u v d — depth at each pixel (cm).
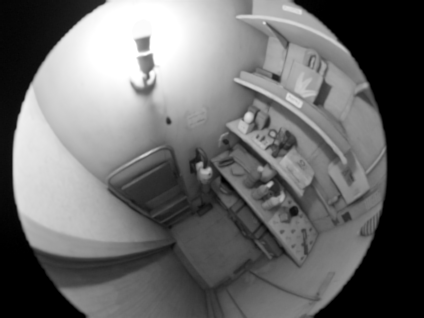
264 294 40.0
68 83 10.2
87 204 25.7
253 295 46.6
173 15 12.2
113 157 40.9
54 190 11.8
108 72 18.3
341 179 28.1
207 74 39.0
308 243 50.1
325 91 24.3
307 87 28.2
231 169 92.5
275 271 60.5
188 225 140.0
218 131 75.7
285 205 72.7
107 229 29.8
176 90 38.1
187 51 26.9
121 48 14.8
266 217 68.9
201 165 77.6
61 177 16.4
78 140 24.6
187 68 32.8
